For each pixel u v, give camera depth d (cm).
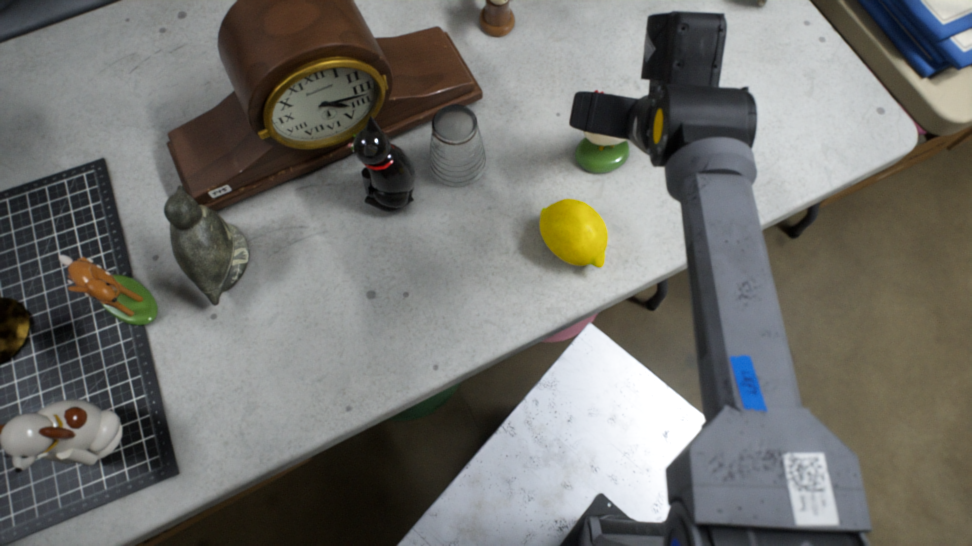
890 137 88.3
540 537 68.1
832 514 28.3
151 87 89.7
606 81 91.0
